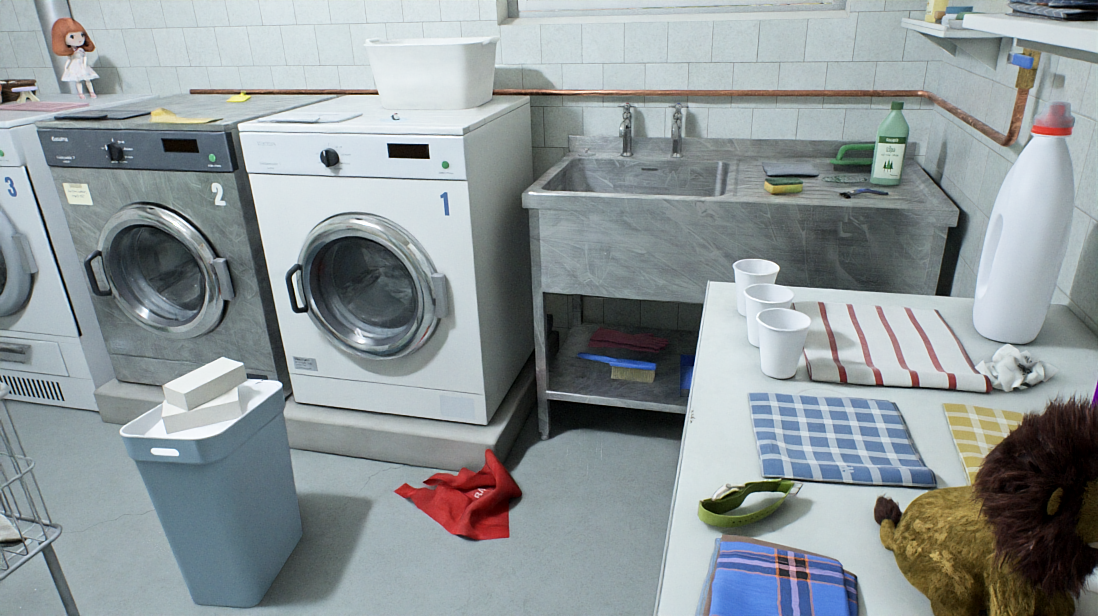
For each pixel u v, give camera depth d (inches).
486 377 90.25
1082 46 28.07
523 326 104.73
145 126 86.79
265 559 73.99
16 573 78.41
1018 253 42.96
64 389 108.54
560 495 87.92
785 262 80.09
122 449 99.86
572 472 92.08
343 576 76.59
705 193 99.40
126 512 87.35
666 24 96.02
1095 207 48.20
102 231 92.99
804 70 94.00
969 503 25.48
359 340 90.04
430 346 89.21
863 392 40.85
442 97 88.50
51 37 115.61
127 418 104.49
